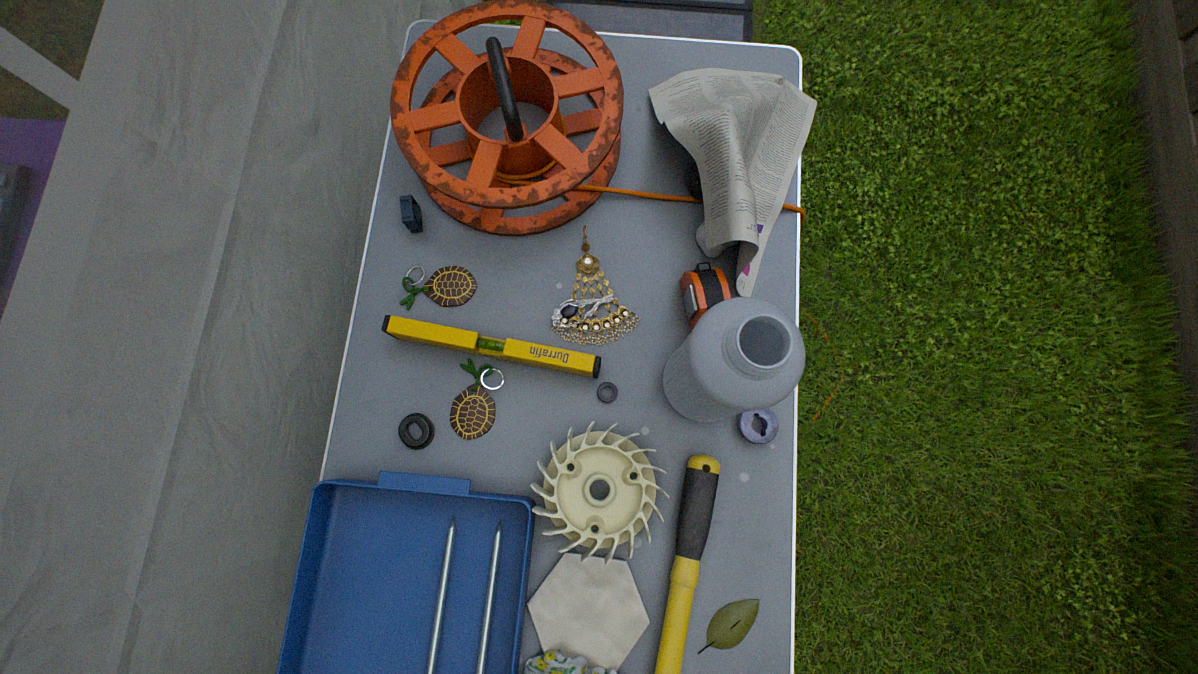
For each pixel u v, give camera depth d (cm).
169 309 49.3
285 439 69.5
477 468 55.1
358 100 80.3
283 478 69.9
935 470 122.7
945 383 127.7
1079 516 121.7
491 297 59.0
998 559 119.6
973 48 146.0
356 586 52.5
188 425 53.0
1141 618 114.6
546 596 51.7
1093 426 123.5
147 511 49.1
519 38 57.1
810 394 126.4
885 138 142.2
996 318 129.5
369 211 87.8
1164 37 134.5
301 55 65.8
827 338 130.4
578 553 52.8
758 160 60.7
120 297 44.3
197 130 51.0
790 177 61.4
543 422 56.1
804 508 122.7
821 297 131.2
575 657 49.7
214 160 53.4
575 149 54.3
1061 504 122.0
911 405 127.3
